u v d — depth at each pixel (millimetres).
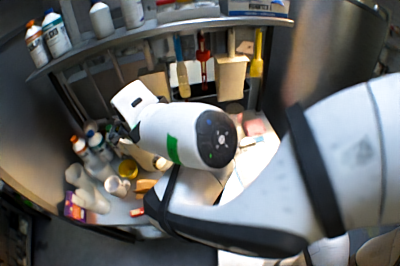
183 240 183
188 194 220
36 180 484
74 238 1203
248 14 469
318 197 72
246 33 2680
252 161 800
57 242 1115
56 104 729
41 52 396
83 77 734
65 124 806
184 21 445
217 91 833
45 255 937
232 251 131
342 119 75
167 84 737
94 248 1167
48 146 625
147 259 1152
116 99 241
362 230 992
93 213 642
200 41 612
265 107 1189
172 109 207
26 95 477
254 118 1007
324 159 75
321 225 70
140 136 244
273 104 1099
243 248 97
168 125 194
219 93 825
